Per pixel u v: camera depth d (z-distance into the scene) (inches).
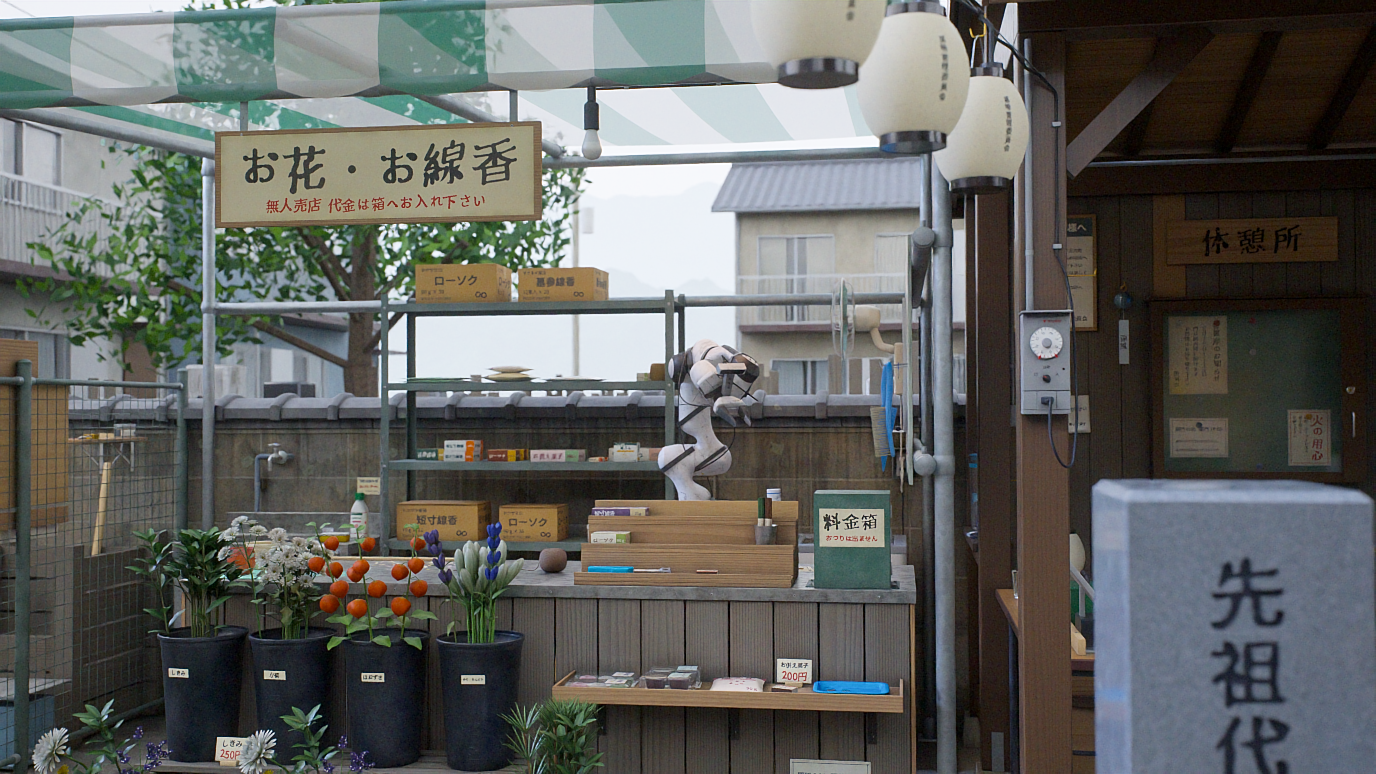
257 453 238.95
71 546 213.04
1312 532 54.72
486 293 217.71
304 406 235.27
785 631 142.32
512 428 231.86
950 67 82.27
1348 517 54.53
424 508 218.84
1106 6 119.08
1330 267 207.55
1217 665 55.18
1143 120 202.52
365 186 148.95
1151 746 55.51
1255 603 55.24
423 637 141.52
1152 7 118.50
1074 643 134.48
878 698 131.97
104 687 224.99
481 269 217.88
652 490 228.26
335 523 231.86
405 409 232.15
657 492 228.12
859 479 223.19
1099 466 212.11
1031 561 119.23
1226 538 55.21
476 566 144.17
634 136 211.43
